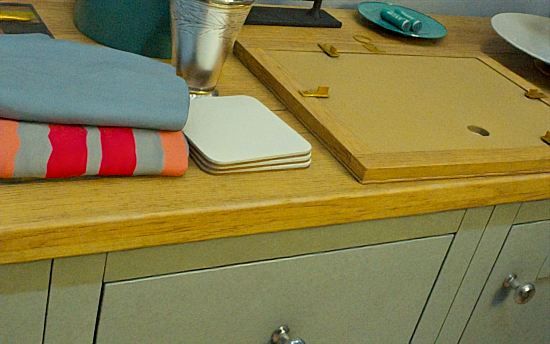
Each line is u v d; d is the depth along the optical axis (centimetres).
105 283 55.0
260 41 81.1
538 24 109.4
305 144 62.5
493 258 78.2
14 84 52.7
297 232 61.7
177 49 66.5
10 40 62.4
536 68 101.7
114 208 50.9
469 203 68.4
